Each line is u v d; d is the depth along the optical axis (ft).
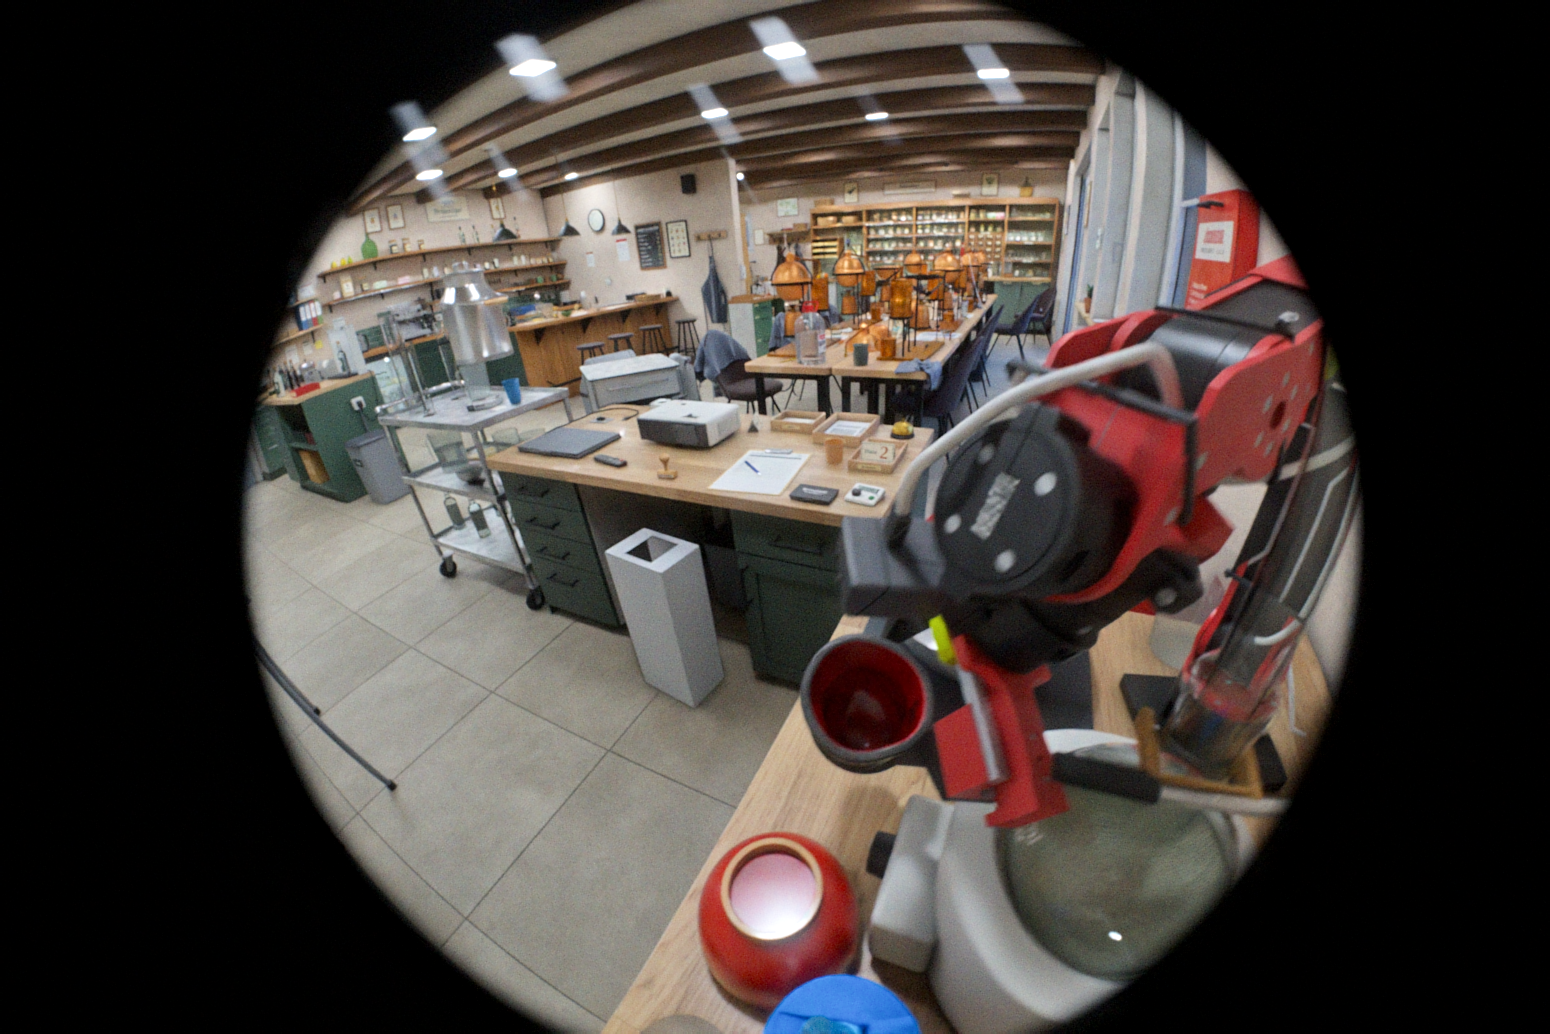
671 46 8.163
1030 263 25.761
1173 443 0.493
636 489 4.795
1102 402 0.574
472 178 15.389
